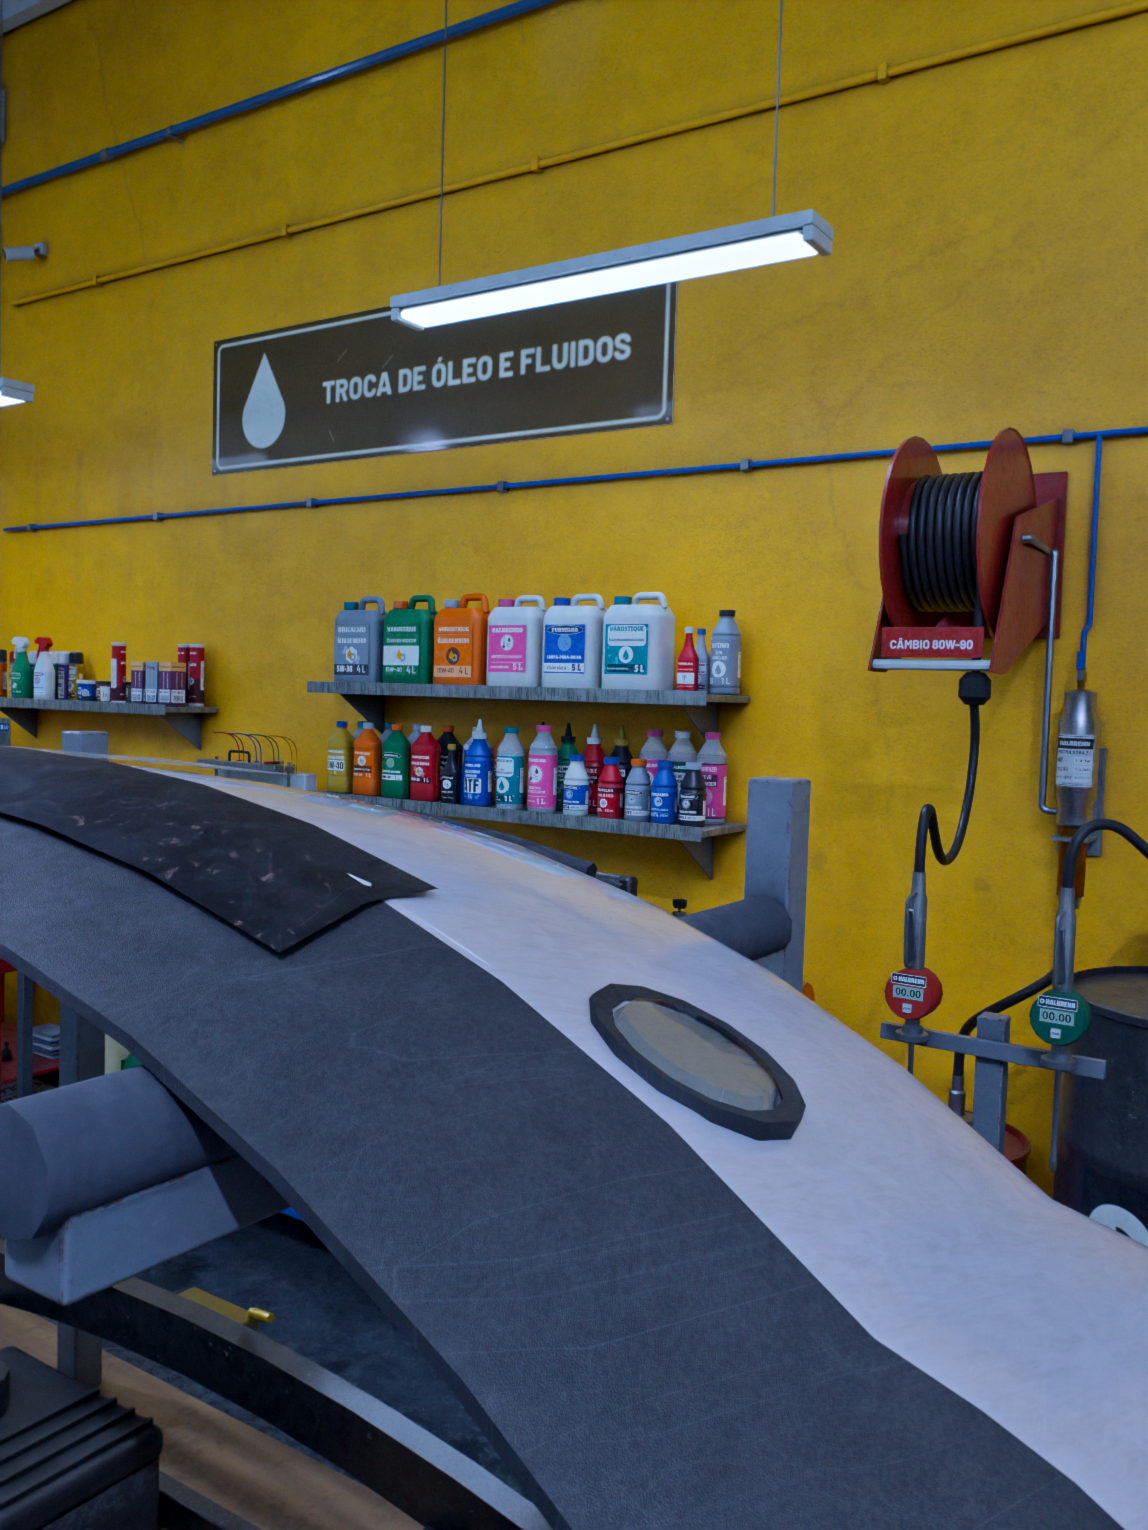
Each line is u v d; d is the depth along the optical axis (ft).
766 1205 1.585
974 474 8.785
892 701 10.439
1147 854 6.851
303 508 14.285
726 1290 1.451
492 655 11.996
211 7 14.915
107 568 16.357
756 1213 1.559
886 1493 1.285
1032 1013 6.904
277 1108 1.536
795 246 8.630
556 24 12.140
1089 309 9.482
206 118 14.715
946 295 10.088
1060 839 9.336
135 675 15.043
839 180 10.568
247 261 14.691
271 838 2.101
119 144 15.965
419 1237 1.410
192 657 15.018
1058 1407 1.450
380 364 13.537
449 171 12.941
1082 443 9.538
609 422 11.912
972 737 8.541
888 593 8.703
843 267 10.571
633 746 11.882
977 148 9.917
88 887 1.933
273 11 14.327
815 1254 1.546
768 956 3.125
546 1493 1.215
